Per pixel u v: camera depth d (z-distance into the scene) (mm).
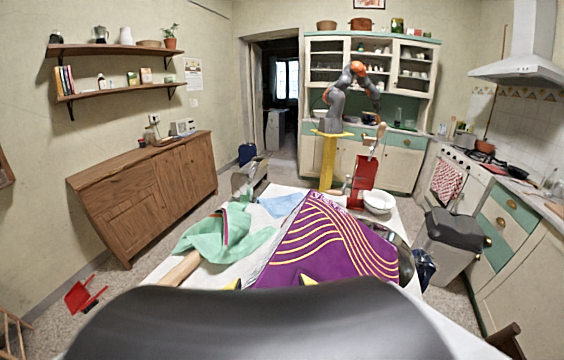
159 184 1388
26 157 610
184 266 418
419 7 1294
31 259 624
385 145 1870
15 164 546
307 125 2159
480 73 896
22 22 358
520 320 310
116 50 947
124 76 1170
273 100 6879
